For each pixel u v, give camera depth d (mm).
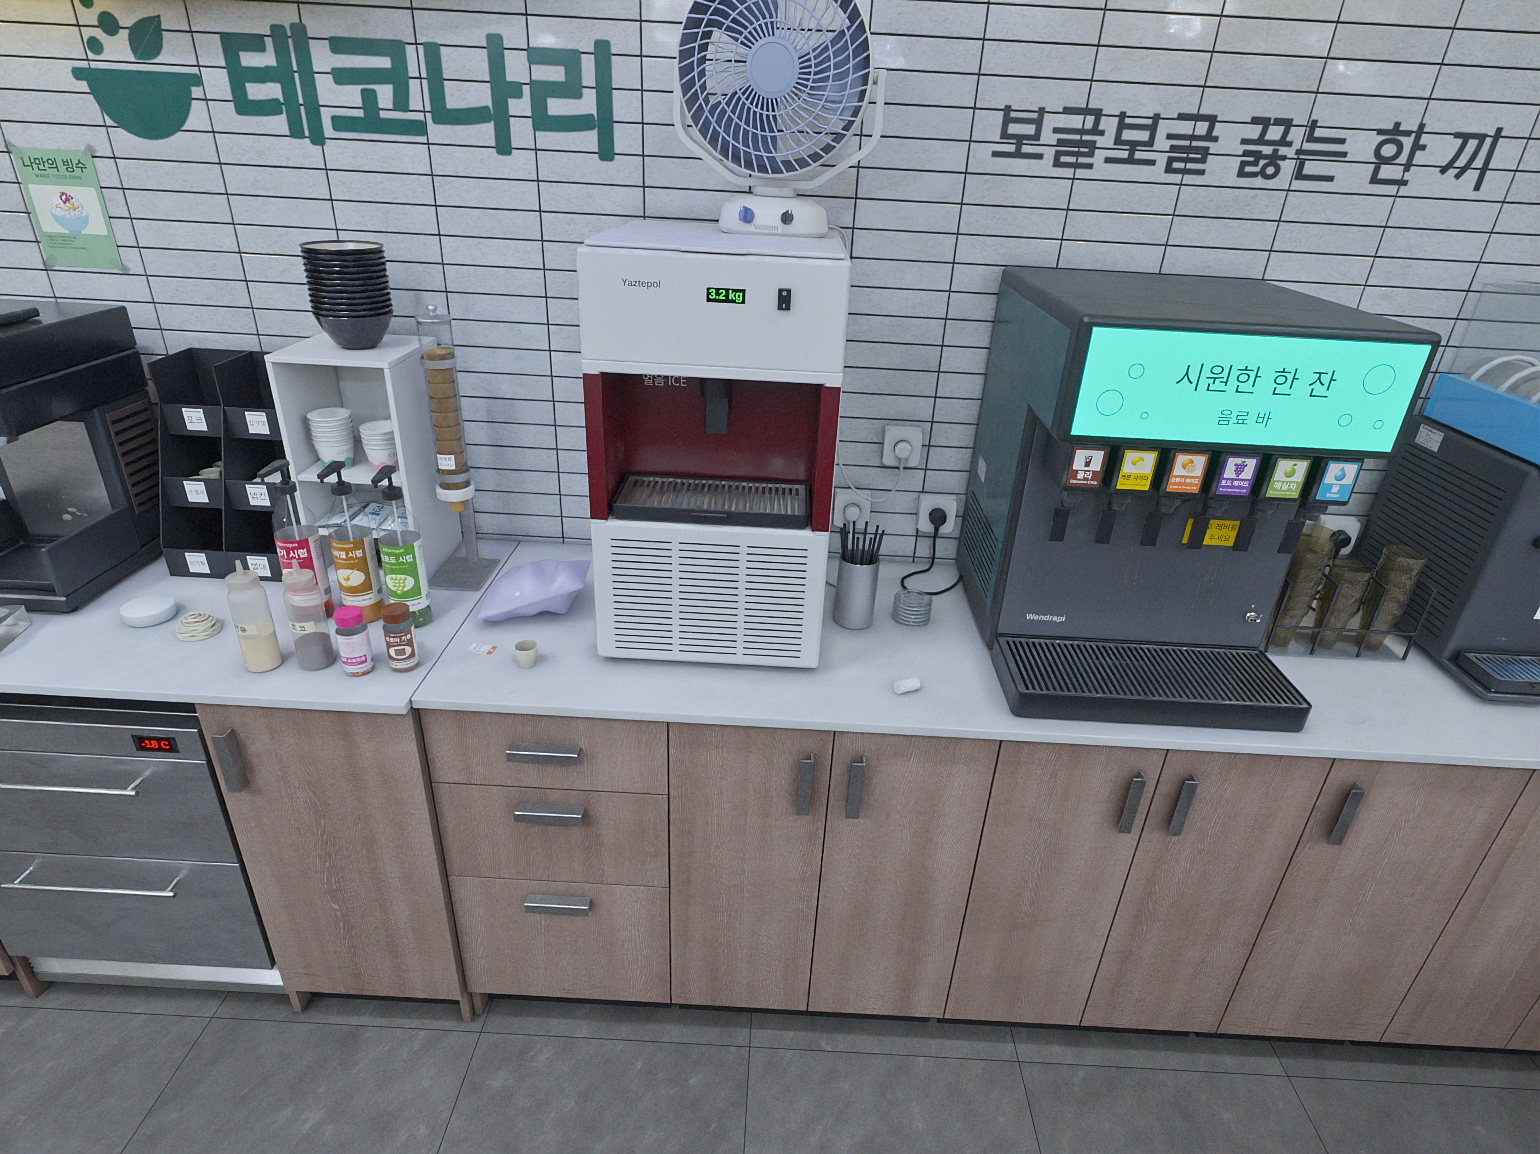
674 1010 1954
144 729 1535
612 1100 1765
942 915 1717
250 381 1854
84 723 1536
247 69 1636
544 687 1534
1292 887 1659
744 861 1664
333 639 1641
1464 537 1684
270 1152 1645
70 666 1521
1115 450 1382
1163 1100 1822
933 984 1810
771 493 1609
